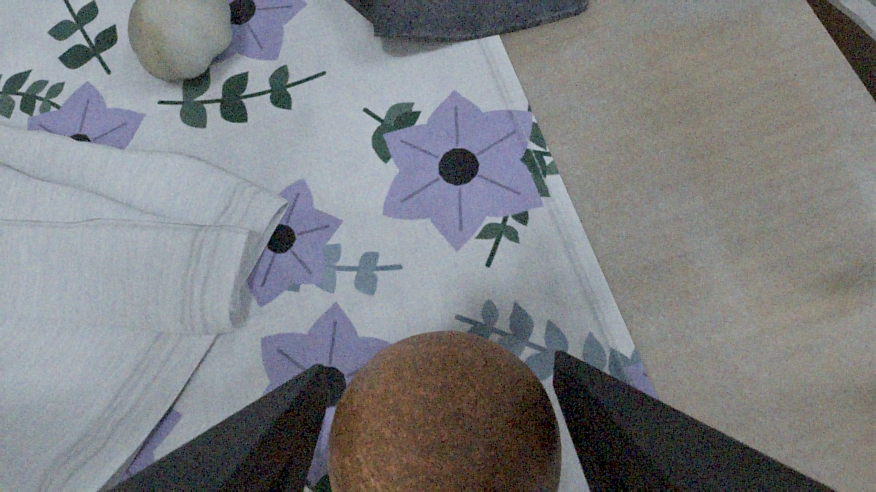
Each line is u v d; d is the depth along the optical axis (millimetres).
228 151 231
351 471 91
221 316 194
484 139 218
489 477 86
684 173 205
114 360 205
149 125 240
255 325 207
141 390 201
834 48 213
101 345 208
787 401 179
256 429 80
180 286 199
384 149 223
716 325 188
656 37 223
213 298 195
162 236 205
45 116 248
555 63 226
